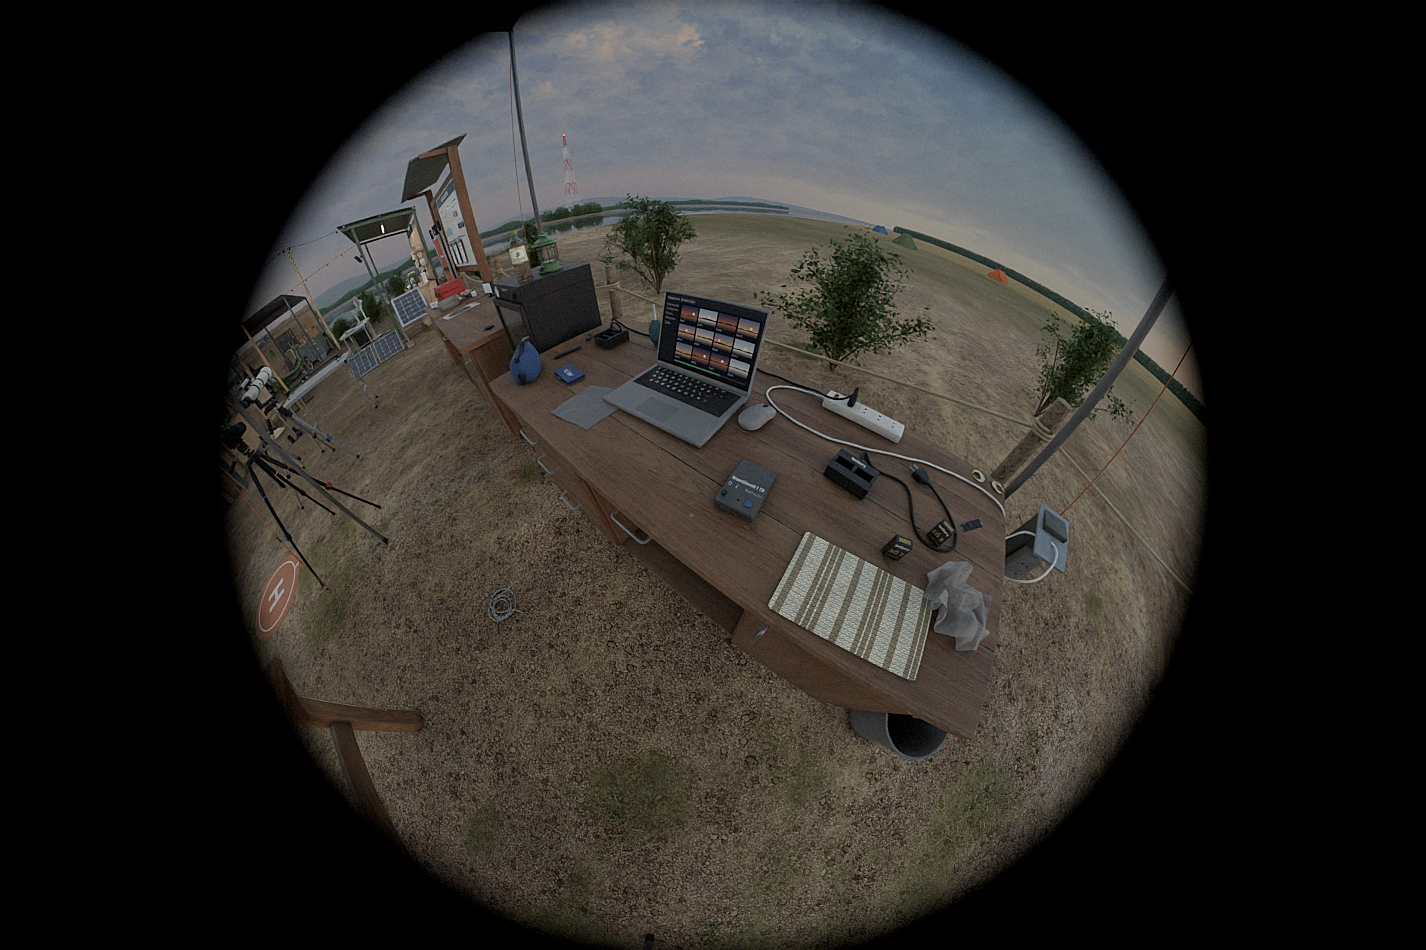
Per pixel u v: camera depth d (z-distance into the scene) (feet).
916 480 2.016
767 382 2.807
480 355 4.201
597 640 3.414
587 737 2.581
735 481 1.880
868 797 2.049
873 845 1.600
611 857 1.593
